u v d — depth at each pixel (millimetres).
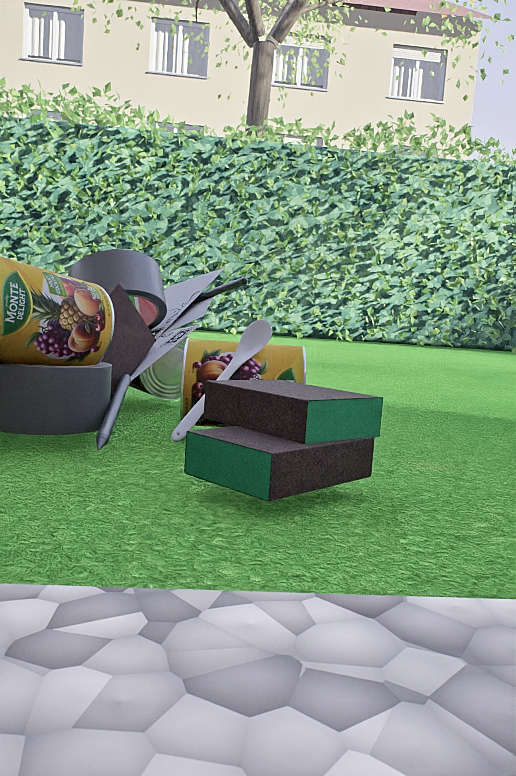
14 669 168
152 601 213
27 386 440
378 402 390
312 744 146
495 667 186
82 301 468
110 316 487
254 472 329
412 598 230
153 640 188
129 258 632
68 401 451
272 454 320
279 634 197
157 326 697
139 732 146
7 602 205
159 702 158
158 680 167
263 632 197
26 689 160
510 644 201
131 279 622
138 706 156
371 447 389
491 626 212
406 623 210
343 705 162
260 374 506
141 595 217
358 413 379
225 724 151
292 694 165
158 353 608
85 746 140
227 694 163
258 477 327
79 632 190
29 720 148
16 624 192
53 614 200
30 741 141
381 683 173
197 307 706
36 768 132
